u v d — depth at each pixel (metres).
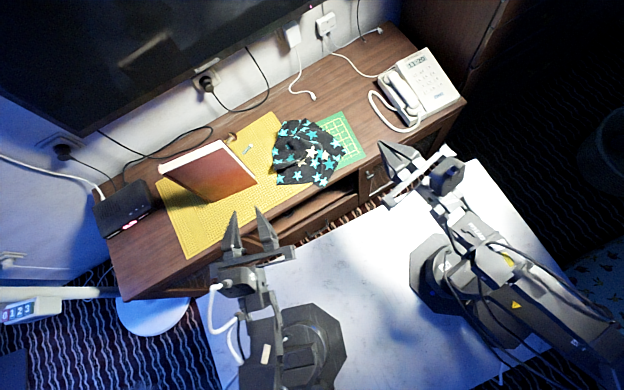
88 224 1.155
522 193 1.260
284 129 0.882
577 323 0.384
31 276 1.256
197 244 0.851
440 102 0.841
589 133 1.295
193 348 1.269
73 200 1.007
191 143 0.966
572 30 0.984
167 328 1.294
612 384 0.354
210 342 0.768
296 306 0.755
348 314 0.739
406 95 0.832
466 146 1.361
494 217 0.757
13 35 0.483
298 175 0.859
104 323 1.363
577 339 0.387
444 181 0.393
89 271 1.455
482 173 0.796
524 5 0.690
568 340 0.454
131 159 0.982
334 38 0.982
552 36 0.933
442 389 0.662
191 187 0.753
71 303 1.417
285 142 0.878
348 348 0.715
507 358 0.661
